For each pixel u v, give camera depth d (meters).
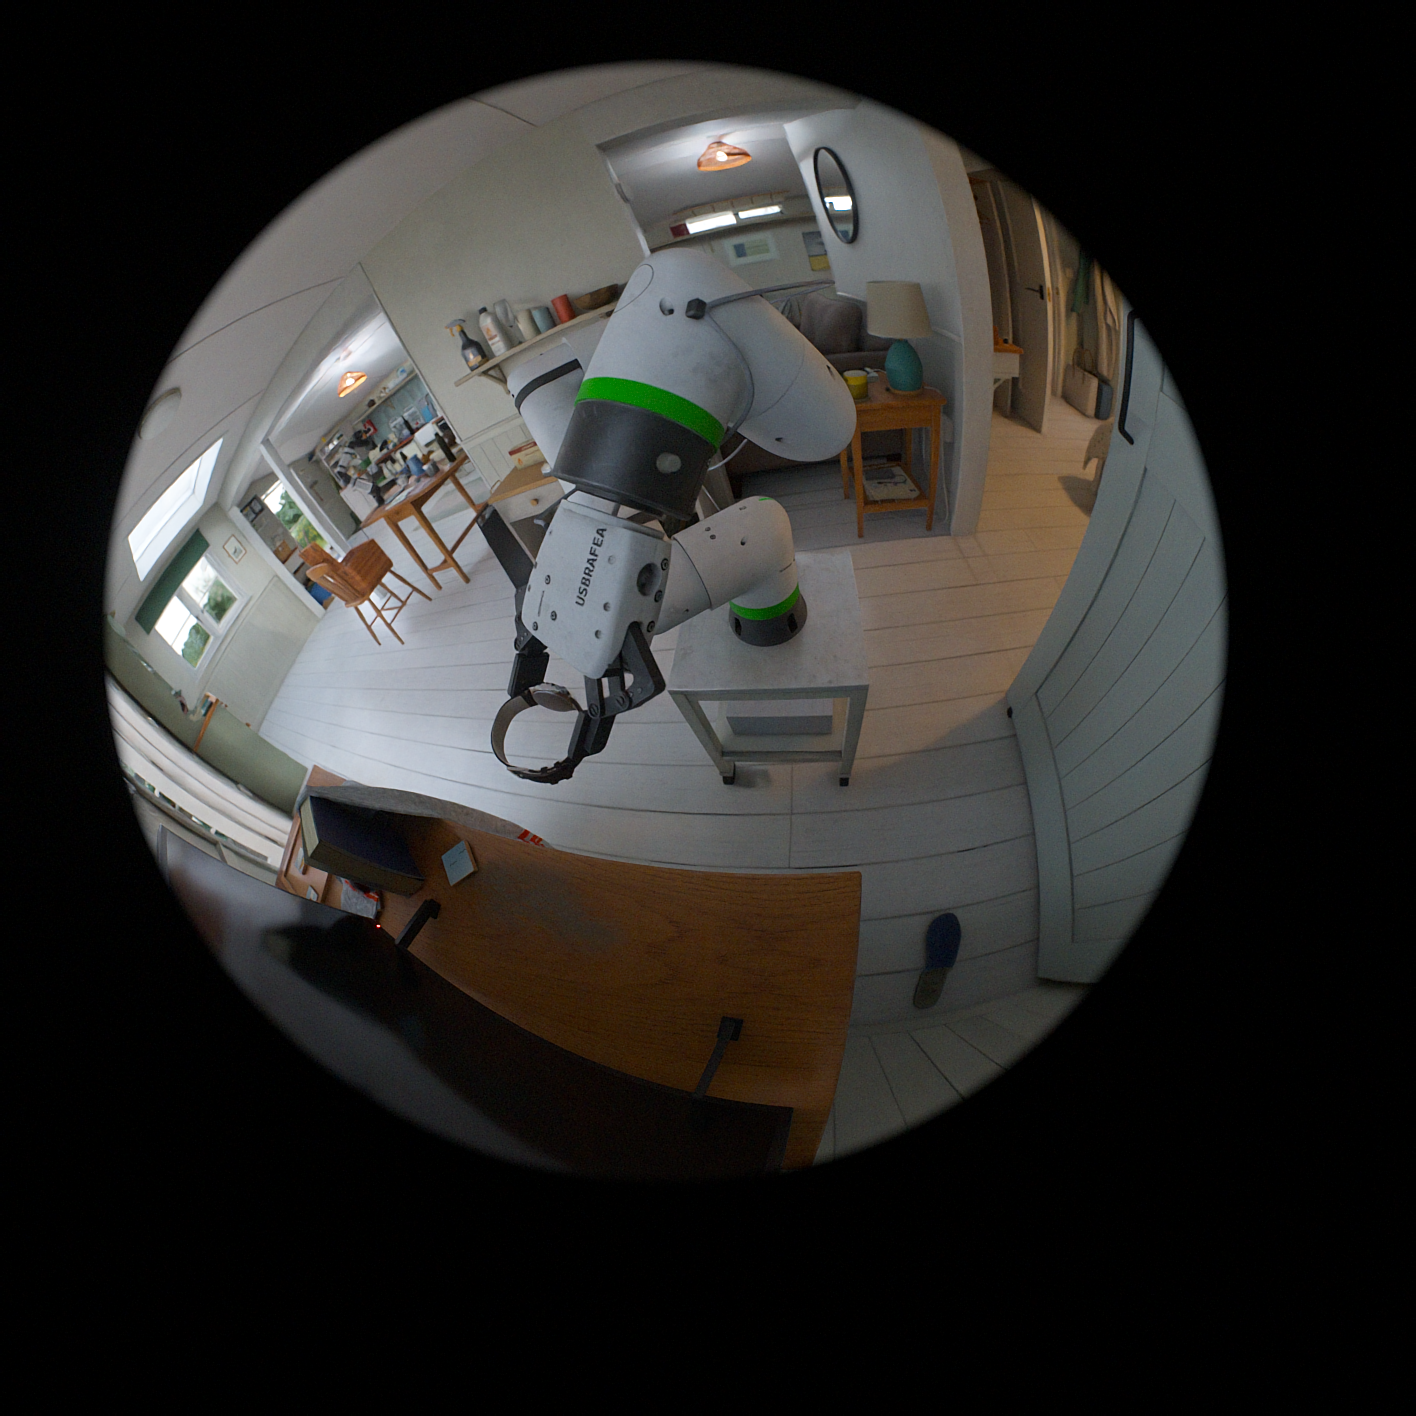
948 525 1.403
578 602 0.248
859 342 1.435
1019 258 0.938
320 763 1.858
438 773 1.498
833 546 1.596
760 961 0.263
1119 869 0.270
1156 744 0.262
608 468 0.210
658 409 0.201
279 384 1.367
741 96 0.423
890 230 0.856
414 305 1.174
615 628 0.238
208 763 1.163
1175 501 0.199
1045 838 0.579
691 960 0.282
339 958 0.183
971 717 0.944
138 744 0.544
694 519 1.837
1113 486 0.350
